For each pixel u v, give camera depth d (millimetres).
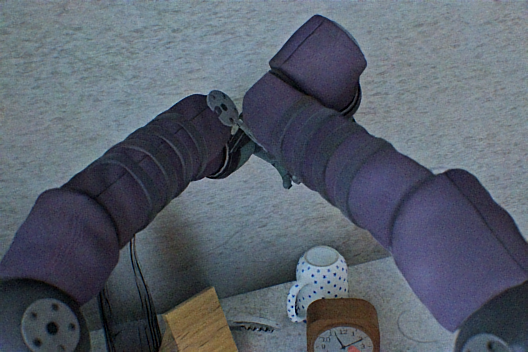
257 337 983
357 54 629
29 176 1017
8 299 435
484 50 1162
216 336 905
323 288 961
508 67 1195
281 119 577
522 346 350
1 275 468
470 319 387
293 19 1027
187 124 670
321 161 517
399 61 1120
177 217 1133
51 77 957
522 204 1371
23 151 996
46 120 984
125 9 943
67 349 439
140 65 988
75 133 1007
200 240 1169
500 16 1139
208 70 1024
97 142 1025
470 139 1247
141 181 580
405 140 1202
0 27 904
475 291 387
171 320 865
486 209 419
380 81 1127
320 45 620
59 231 496
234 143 817
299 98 582
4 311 428
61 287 466
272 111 593
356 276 1091
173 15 968
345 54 623
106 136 1025
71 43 943
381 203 459
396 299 1037
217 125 709
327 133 530
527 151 1305
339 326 860
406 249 431
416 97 1165
